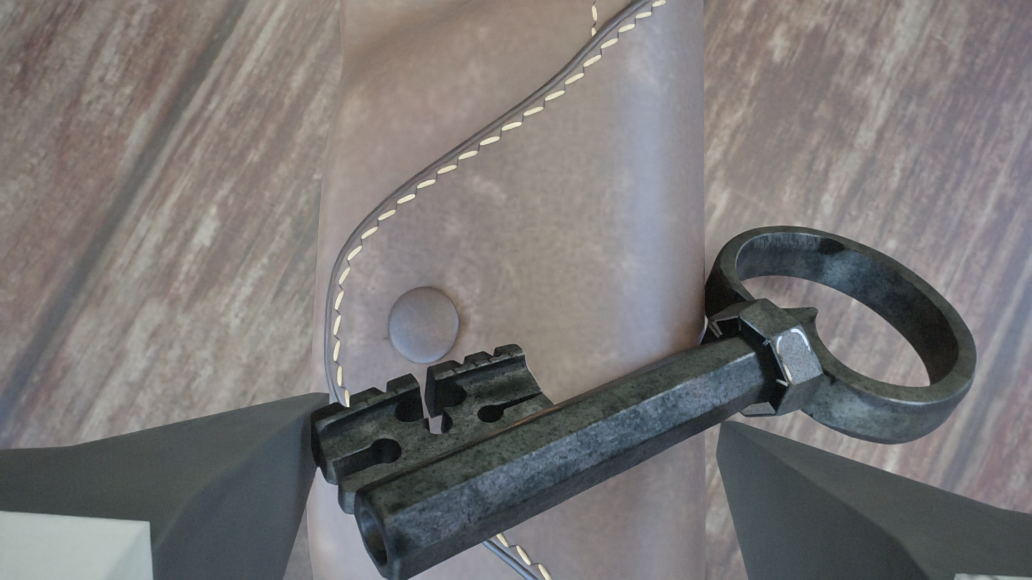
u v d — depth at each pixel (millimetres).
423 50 144
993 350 174
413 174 139
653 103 132
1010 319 174
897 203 177
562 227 127
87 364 172
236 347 173
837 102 180
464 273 128
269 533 91
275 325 174
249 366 173
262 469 86
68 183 177
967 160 178
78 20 181
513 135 129
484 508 98
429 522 94
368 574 134
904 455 171
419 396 110
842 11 182
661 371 117
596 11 135
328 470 102
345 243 136
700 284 139
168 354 173
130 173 177
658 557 125
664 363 120
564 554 121
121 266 175
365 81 148
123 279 175
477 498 98
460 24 142
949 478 170
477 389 114
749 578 104
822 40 181
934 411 123
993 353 173
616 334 125
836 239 153
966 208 177
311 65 180
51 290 174
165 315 174
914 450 171
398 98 143
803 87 180
